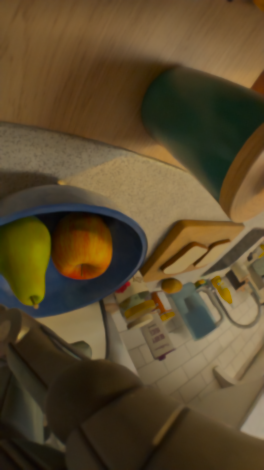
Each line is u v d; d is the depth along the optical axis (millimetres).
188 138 118
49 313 266
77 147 170
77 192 149
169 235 381
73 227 193
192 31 109
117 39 102
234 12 92
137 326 470
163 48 119
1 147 132
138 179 239
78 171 192
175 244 388
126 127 175
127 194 251
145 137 193
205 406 510
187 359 710
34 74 100
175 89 120
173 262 435
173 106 122
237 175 91
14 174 158
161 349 498
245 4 82
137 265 254
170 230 380
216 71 151
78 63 108
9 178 158
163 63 131
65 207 127
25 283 137
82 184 207
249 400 383
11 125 124
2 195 167
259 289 1138
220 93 95
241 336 960
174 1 81
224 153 96
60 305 280
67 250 183
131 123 173
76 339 345
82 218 203
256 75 164
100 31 92
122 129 175
